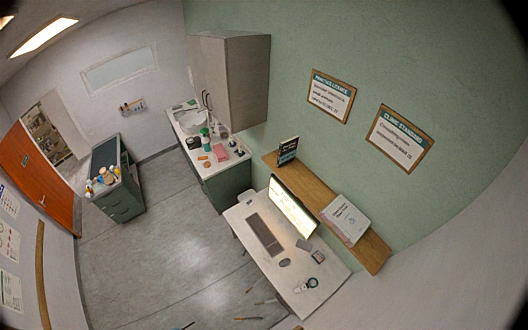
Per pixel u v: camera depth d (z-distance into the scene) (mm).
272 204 1711
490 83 167
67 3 292
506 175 174
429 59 338
